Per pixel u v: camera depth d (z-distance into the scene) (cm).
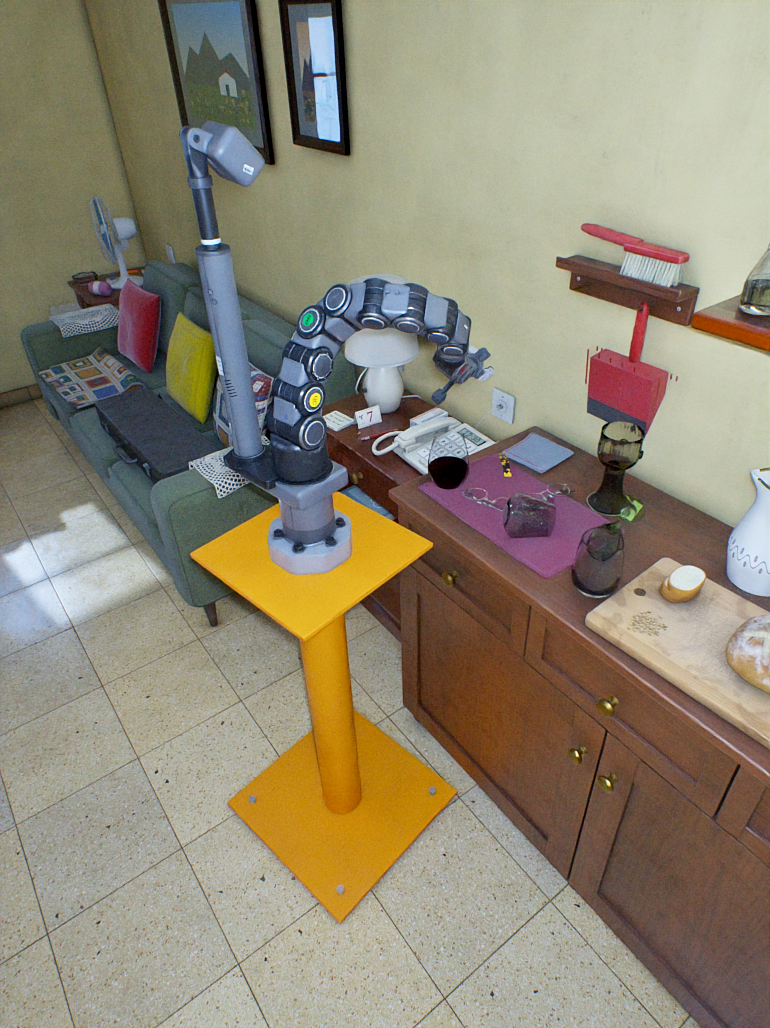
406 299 103.9
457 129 162.0
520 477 156.1
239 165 94.0
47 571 266.5
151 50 281.6
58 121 336.3
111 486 276.2
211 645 232.6
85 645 234.3
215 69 241.2
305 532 123.7
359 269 217.7
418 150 175.4
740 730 100.7
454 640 160.1
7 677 223.9
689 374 136.3
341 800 177.0
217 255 100.7
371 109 184.4
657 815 122.3
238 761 196.1
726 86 111.7
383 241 201.9
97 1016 147.4
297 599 120.7
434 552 152.1
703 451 140.3
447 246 180.0
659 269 128.1
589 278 145.3
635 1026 143.4
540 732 144.2
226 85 239.1
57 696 216.9
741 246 119.0
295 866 170.2
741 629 106.6
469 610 147.6
